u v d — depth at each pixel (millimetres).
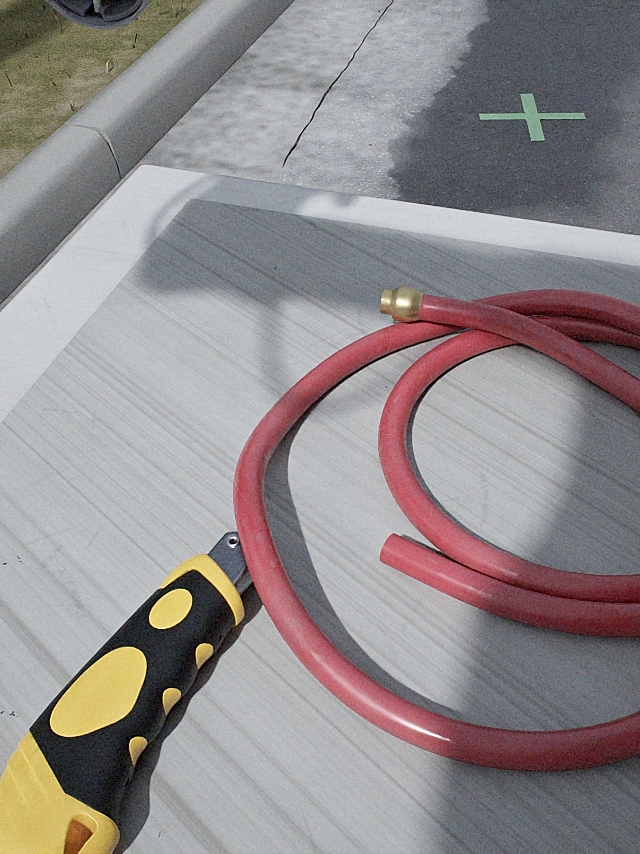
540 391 522
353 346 532
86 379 540
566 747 356
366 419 510
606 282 594
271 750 374
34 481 483
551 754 356
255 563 403
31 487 480
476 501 465
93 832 341
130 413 518
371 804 357
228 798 360
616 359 540
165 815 356
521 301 546
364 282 601
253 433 475
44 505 471
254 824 353
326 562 440
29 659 407
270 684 395
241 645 409
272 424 481
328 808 356
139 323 577
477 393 522
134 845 348
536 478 475
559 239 634
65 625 419
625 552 440
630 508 459
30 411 522
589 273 602
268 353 553
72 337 572
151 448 498
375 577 433
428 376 517
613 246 627
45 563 445
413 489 452
